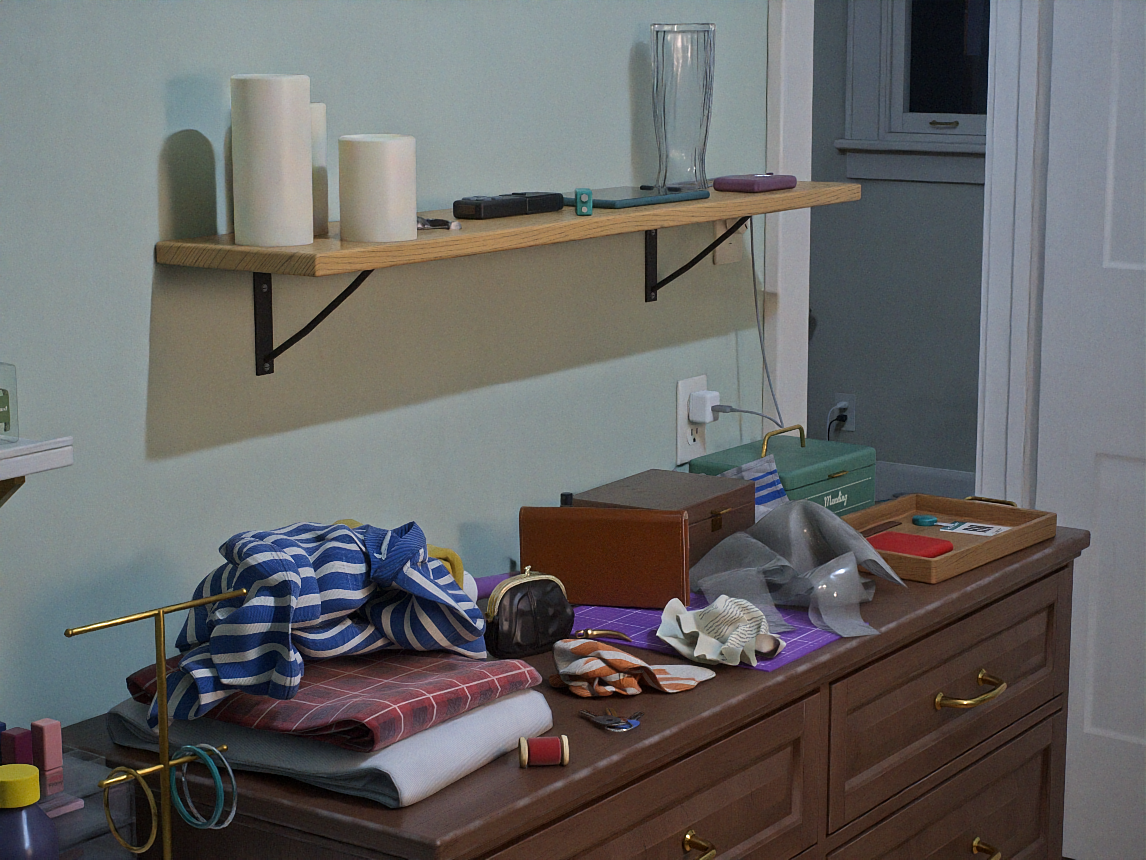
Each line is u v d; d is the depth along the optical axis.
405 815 1.866
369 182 2.151
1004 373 4.050
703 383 3.028
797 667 2.290
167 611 1.788
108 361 2.141
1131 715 3.949
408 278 2.498
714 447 3.080
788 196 2.754
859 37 6.643
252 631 1.924
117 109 2.117
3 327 2.031
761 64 3.078
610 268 2.826
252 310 2.297
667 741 2.085
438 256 2.201
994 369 4.060
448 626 2.033
